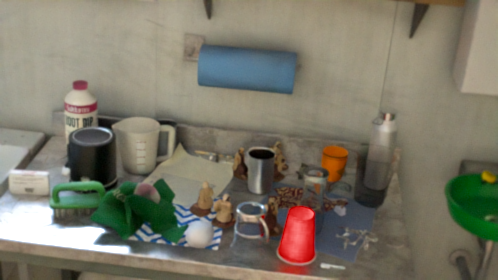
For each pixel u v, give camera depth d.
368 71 2.019
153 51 2.074
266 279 1.650
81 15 2.053
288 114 2.109
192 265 1.659
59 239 1.706
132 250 1.683
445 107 2.037
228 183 2.006
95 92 2.157
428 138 2.086
